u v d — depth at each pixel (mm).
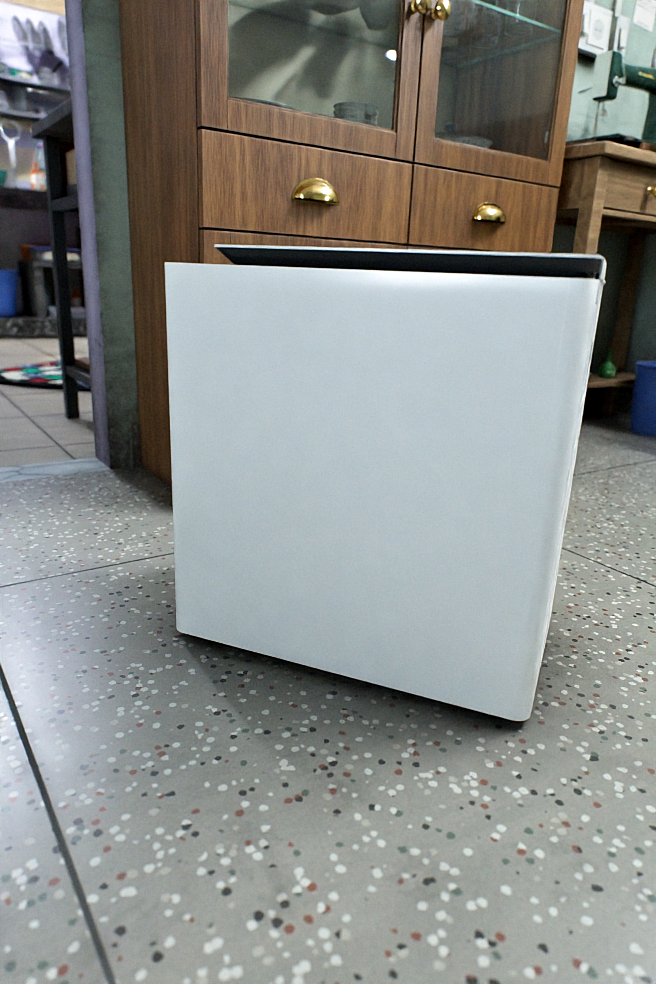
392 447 666
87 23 1279
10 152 4192
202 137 1089
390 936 474
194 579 807
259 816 574
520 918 492
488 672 693
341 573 727
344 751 657
